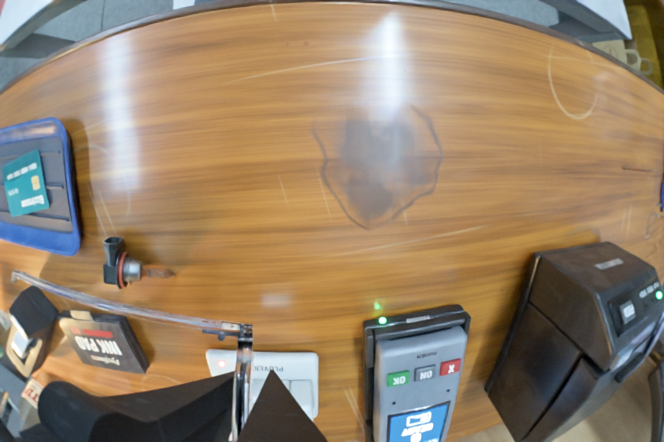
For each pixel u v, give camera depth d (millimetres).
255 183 196
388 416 214
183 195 193
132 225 196
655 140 221
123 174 184
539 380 192
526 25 178
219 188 195
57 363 234
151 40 160
